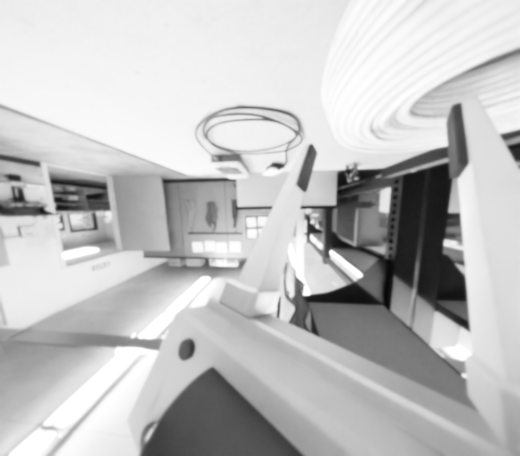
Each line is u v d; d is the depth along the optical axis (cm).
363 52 7.2
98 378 141.3
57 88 13.6
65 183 388.9
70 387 139.7
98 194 488.8
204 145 26.0
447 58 6.4
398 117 11.8
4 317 193.8
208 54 10.8
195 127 20.3
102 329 207.7
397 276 42.0
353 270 380.7
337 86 9.2
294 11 8.5
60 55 10.7
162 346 5.5
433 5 5.2
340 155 31.7
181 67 11.7
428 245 41.7
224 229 371.7
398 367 27.7
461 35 5.7
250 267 6.3
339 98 9.5
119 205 333.5
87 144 170.1
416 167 32.0
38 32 9.3
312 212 104.1
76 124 19.2
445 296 44.9
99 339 171.3
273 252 6.2
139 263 390.0
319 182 96.5
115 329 207.4
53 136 151.1
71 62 11.2
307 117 18.3
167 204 376.1
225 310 6.1
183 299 264.5
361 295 45.5
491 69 11.0
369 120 10.9
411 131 13.1
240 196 102.1
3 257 190.4
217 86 13.6
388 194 73.5
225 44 10.1
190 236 381.8
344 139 14.4
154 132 21.4
